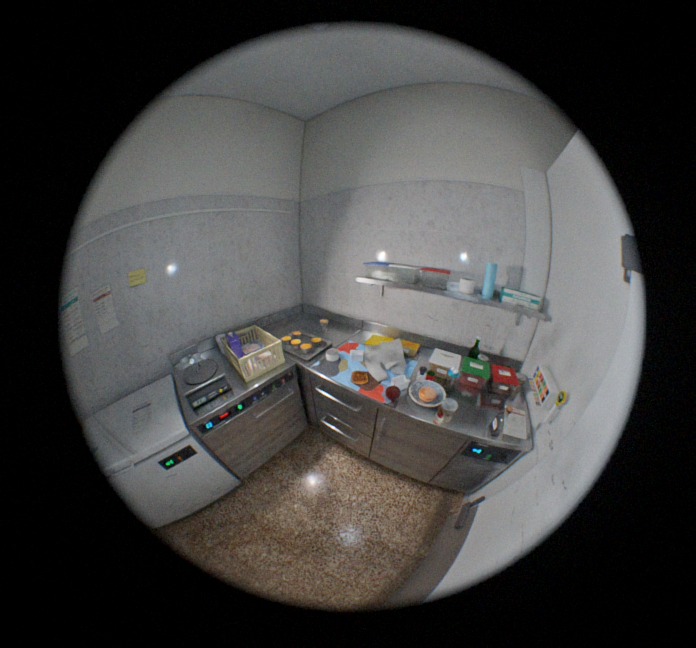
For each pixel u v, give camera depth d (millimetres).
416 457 812
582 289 302
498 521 182
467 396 791
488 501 361
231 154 841
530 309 671
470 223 891
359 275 1494
